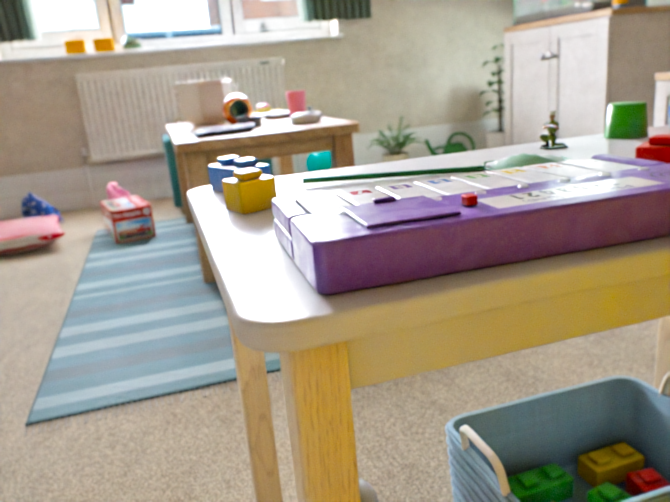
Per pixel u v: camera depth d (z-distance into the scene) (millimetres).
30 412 1157
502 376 1142
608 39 2484
